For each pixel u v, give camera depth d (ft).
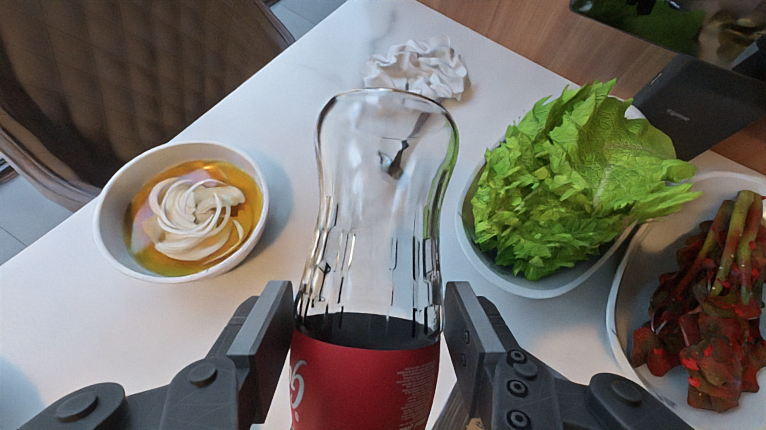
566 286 0.906
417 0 1.566
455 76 1.290
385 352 0.300
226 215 0.962
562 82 1.433
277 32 2.082
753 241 0.992
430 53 1.364
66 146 1.626
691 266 1.014
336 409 0.297
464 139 1.252
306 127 1.202
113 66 1.683
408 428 0.314
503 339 0.296
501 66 1.436
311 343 0.314
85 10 1.533
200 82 2.053
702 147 1.216
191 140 0.987
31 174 1.503
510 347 0.286
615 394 0.220
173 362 0.858
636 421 0.205
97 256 0.947
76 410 0.194
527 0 1.311
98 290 0.911
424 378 0.322
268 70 1.294
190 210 0.951
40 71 1.502
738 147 1.304
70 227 0.973
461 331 0.312
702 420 0.822
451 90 1.276
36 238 3.273
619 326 0.972
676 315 0.959
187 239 0.925
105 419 0.195
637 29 0.951
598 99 0.867
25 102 1.493
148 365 0.851
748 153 1.302
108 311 0.892
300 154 1.153
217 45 2.028
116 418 0.201
